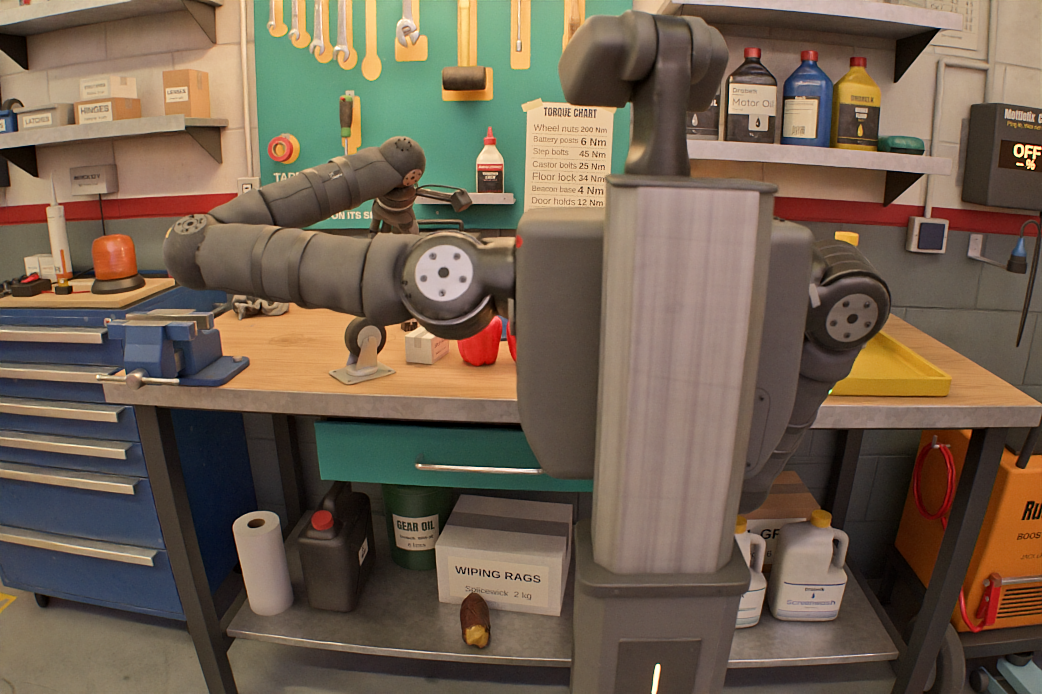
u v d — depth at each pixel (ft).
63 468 4.702
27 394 4.504
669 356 1.689
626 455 1.778
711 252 1.605
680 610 1.874
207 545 5.372
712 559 1.873
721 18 4.629
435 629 4.714
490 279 2.226
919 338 4.508
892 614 5.729
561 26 4.846
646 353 1.689
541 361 2.069
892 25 4.239
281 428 5.877
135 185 5.497
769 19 4.519
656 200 1.572
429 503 5.215
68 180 5.511
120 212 5.581
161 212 5.561
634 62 1.984
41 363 4.423
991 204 4.704
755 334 1.700
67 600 5.668
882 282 2.183
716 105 4.589
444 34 4.910
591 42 2.005
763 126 4.581
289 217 2.651
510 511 5.342
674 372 1.702
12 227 5.683
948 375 3.402
